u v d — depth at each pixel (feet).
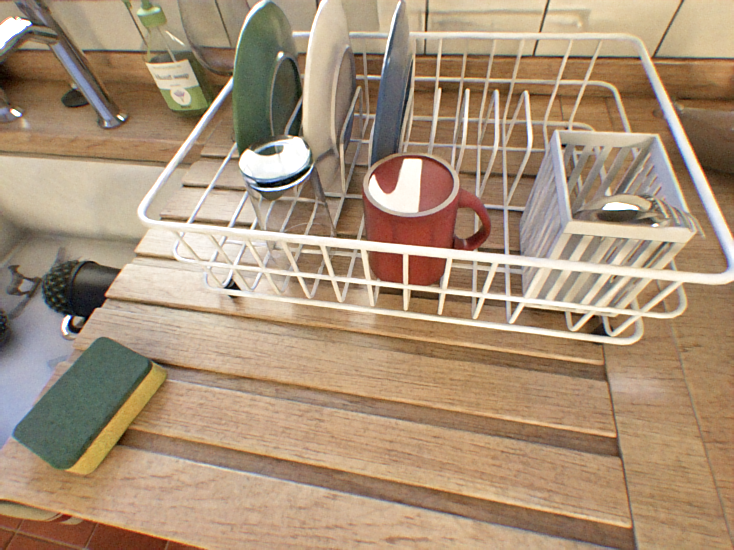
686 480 0.896
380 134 1.000
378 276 1.189
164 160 1.956
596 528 0.873
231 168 1.692
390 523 0.891
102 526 3.545
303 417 1.046
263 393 1.113
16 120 2.065
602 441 0.974
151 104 2.058
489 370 1.082
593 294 0.995
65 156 2.078
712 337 1.089
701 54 1.597
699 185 0.884
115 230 2.534
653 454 0.932
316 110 1.048
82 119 2.023
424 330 1.169
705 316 1.127
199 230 0.919
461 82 1.522
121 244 2.649
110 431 1.006
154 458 1.013
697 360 1.055
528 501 0.896
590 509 0.878
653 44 1.598
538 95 1.838
